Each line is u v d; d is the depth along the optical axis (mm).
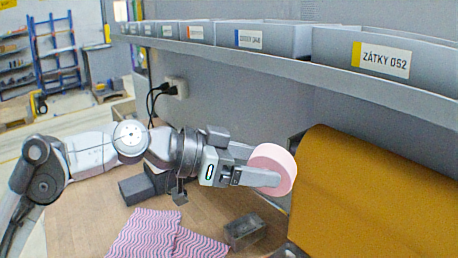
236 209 780
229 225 668
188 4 891
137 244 662
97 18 6006
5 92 5106
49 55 5553
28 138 195
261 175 313
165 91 1008
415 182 304
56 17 5404
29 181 206
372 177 343
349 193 365
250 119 754
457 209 253
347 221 380
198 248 650
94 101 4975
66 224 721
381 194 327
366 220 349
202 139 311
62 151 250
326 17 477
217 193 853
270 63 360
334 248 413
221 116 903
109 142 275
